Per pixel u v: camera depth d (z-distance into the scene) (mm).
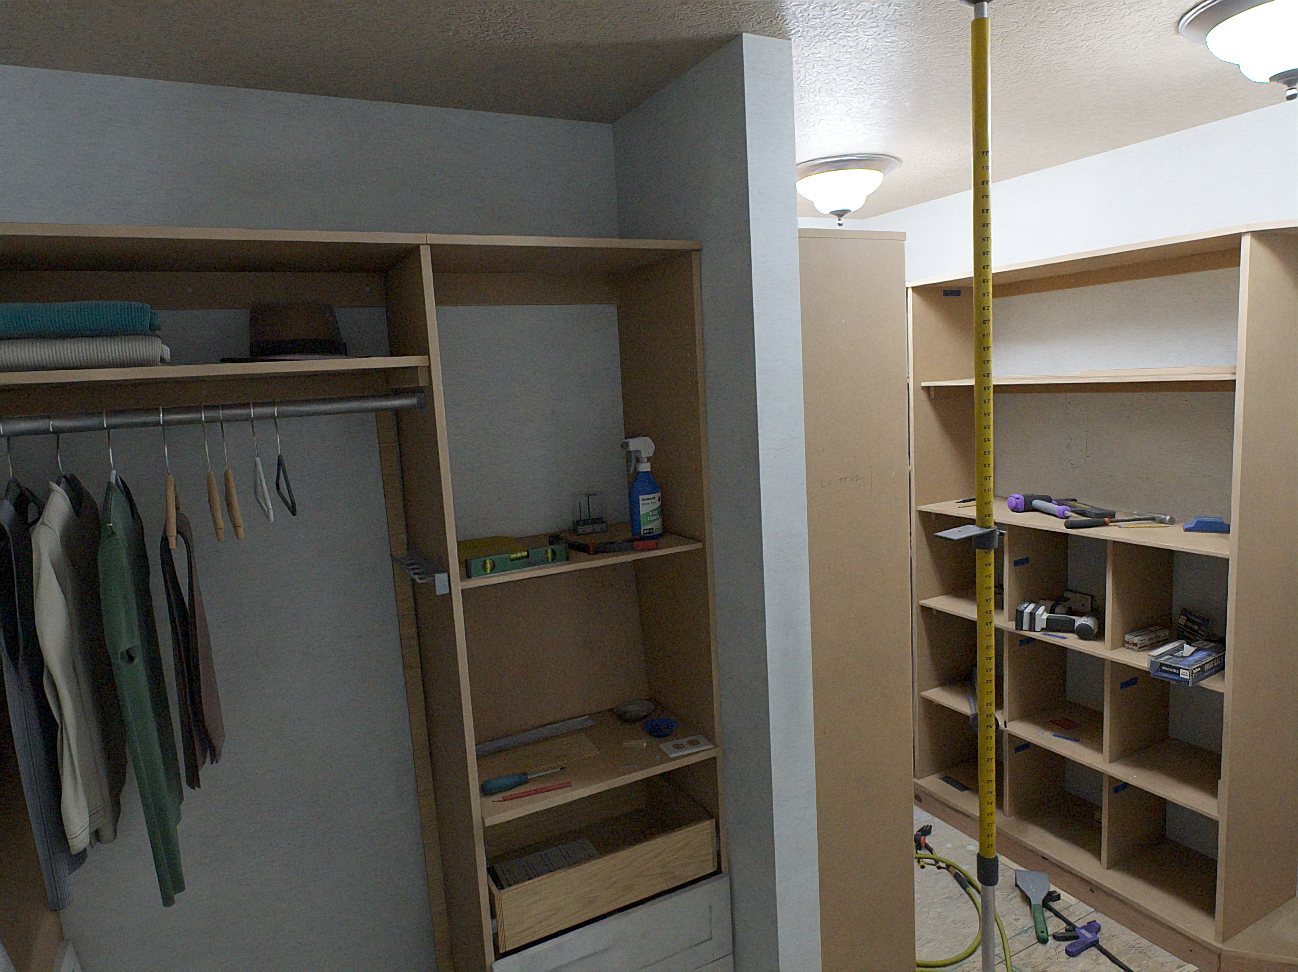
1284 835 2416
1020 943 2507
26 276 1580
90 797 1318
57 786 1354
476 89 1825
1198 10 1599
